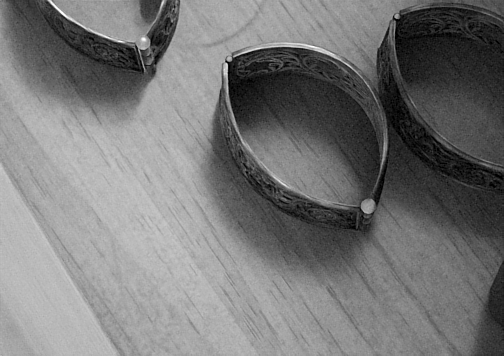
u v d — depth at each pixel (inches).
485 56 17.02
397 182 16.54
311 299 16.11
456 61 17.01
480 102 16.83
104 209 16.53
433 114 16.80
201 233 16.41
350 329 15.99
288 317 16.05
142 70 16.96
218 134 16.80
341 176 16.58
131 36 17.24
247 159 15.85
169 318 16.09
